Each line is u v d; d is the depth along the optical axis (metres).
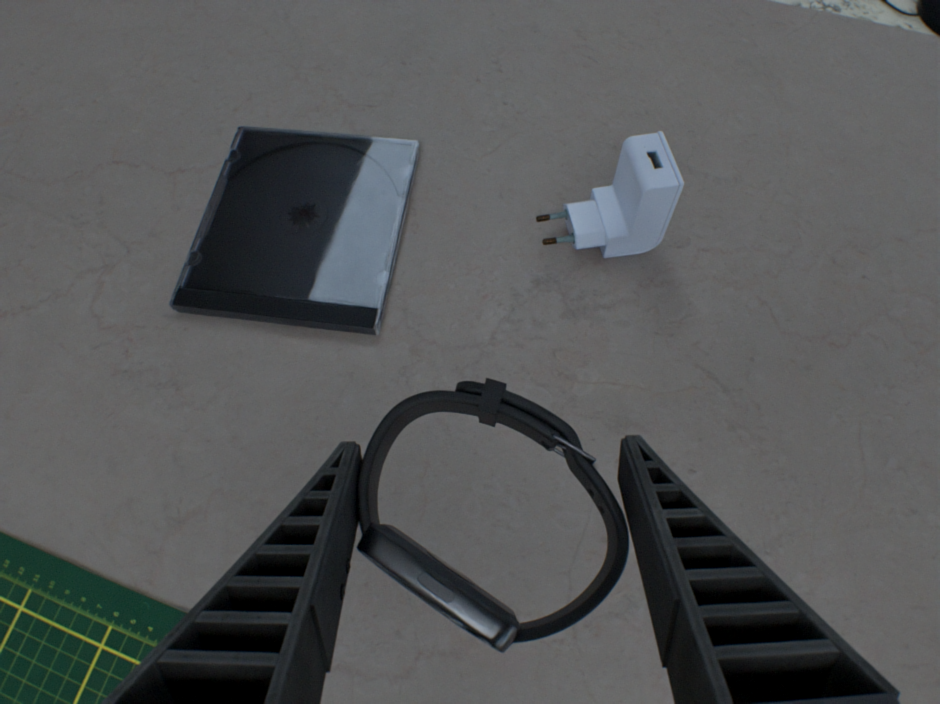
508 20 0.516
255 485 0.356
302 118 0.472
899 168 0.447
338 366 0.386
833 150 0.454
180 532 0.345
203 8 0.531
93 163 0.458
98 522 0.347
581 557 0.337
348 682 0.312
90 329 0.399
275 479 0.357
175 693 0.117
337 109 0.475
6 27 0.531
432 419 0.371
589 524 0.344
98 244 0.427
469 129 0.465
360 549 0.161
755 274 0.410
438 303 0.403
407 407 0.173
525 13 0.519
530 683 0.311
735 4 0.524
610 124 0.465
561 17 0.517
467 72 0.490
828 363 0.382
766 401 0.373
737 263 0.413
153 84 0.492
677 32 0.509
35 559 0.336
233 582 0.130
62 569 0.334
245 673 0.113
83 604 0.326
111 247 0.426
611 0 0.526
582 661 0.315
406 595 0.330
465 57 0.497
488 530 0.344
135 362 0.389
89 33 0.522
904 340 0.388
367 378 0.382
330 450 0.364
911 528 0.339
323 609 0.132
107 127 0.473
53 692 0.307
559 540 0.341
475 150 0.456
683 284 0.407
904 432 0.363
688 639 0.118
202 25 0.521
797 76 0.487
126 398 0.379
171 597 0.330
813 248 0.418
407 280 0.411
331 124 0.469
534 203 0.435
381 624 0.324
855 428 0.365
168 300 0.407
